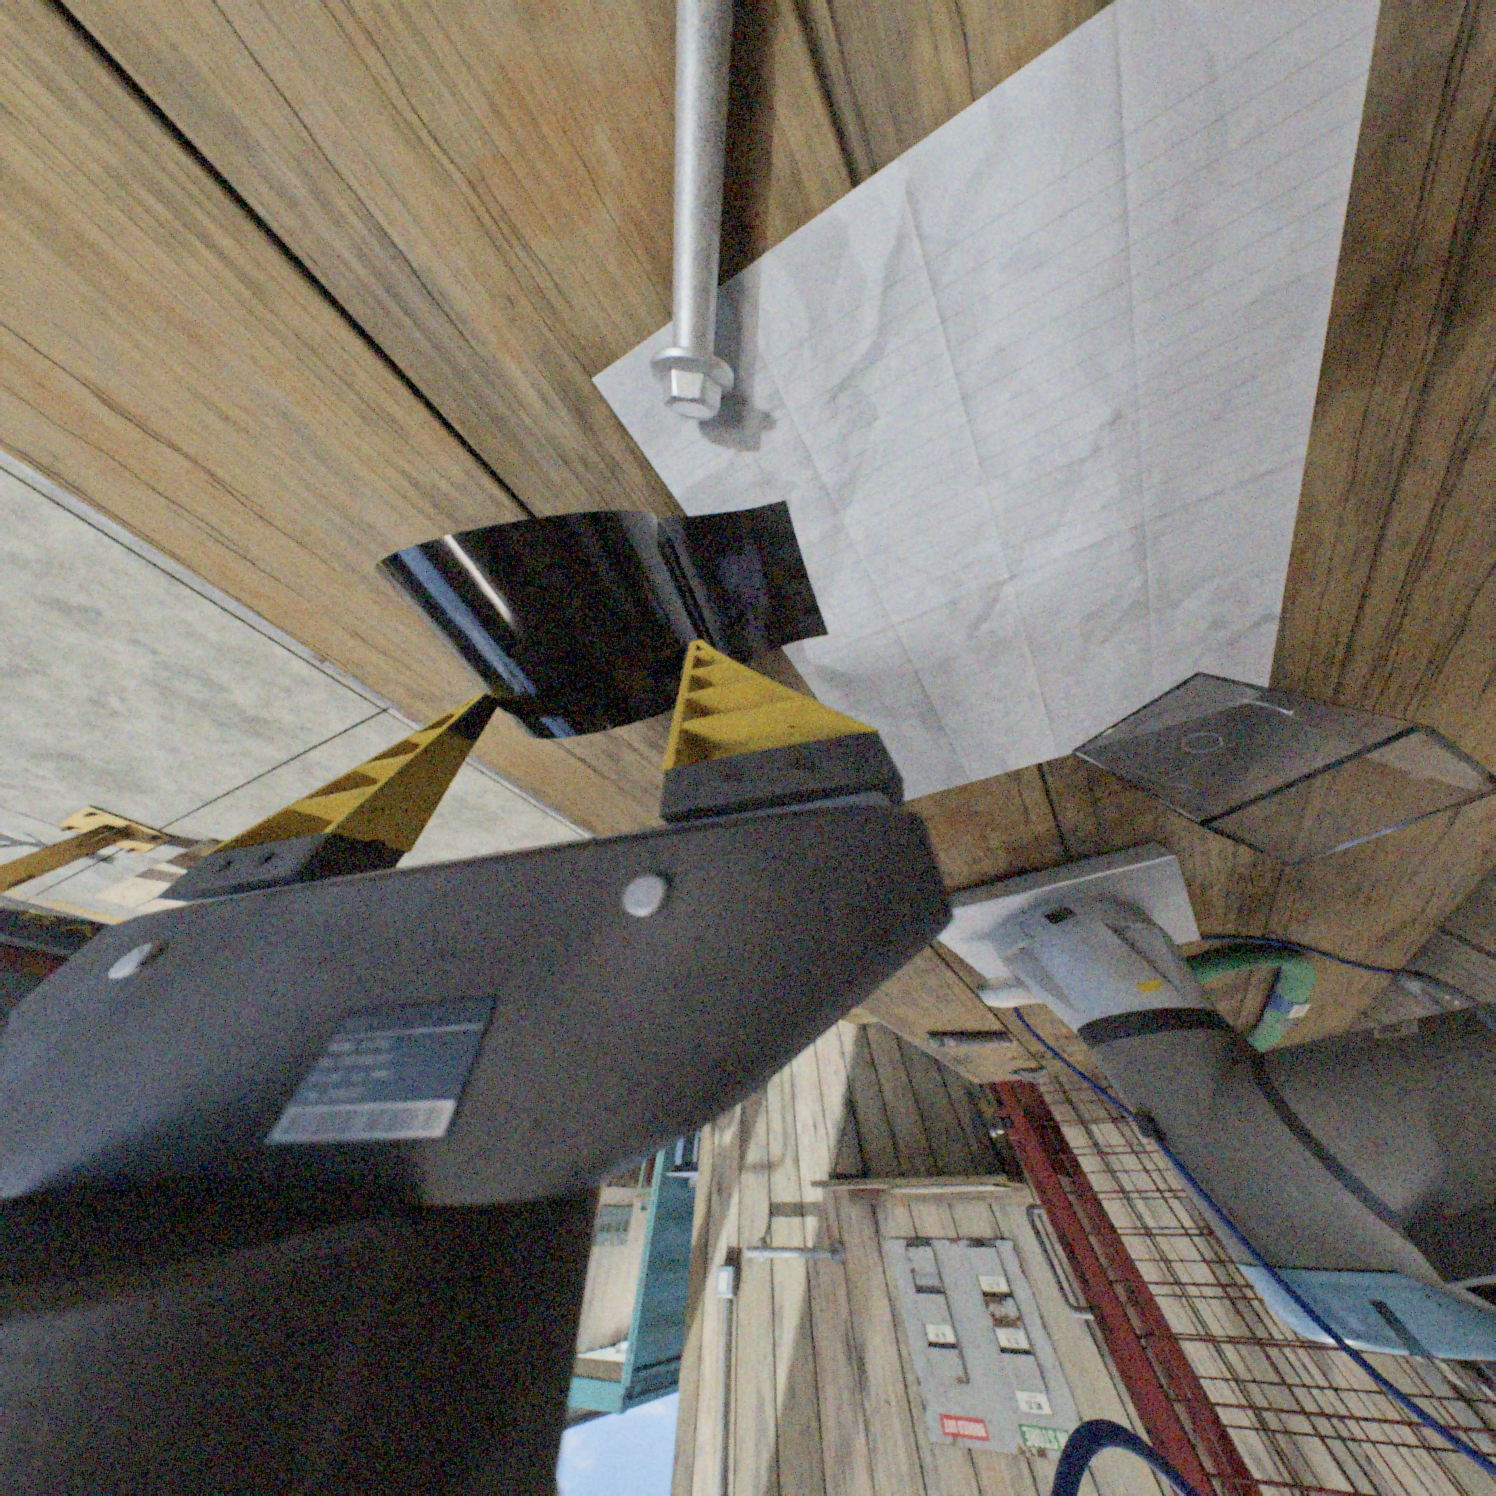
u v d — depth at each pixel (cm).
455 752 11.8
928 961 41.5
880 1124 204.6
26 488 83.3
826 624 17.7
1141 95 9.4
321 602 17.1
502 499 14.7
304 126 9.6
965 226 10.6
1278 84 9.3
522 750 22.5
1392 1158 15.4
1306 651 18.8
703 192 9.3
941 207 10.4
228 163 10.0
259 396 12.8
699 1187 213.6
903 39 8.9
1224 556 16.0
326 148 9.8
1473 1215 13.4
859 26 8.8
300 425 13.3
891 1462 131.7
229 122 9.6
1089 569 16.3
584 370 12.4
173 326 11.8
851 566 16.2
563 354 12.2
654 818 26.4
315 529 15.3
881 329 11.8
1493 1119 14.0
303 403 12.9
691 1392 159.5
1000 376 12.5
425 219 10.5
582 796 25.0
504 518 15.1
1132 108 9.5
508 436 13.5
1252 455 13.8
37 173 10.1
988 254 10.9
